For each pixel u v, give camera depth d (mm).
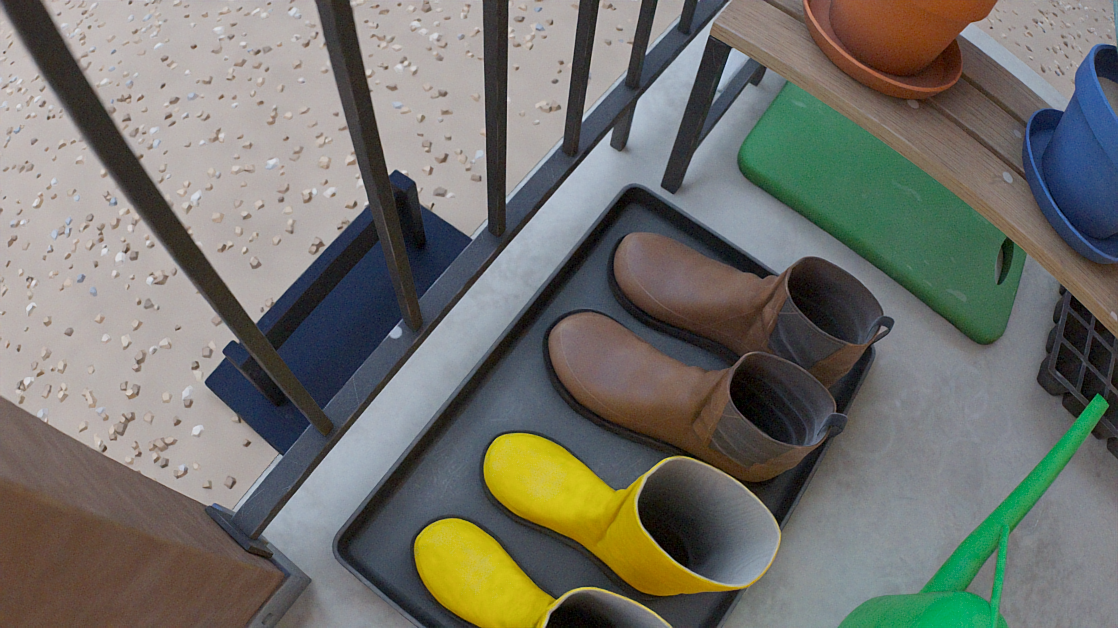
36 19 164
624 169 815
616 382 650
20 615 252
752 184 813
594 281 751
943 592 498
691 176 814
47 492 243
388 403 699
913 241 758
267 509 549
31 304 731
